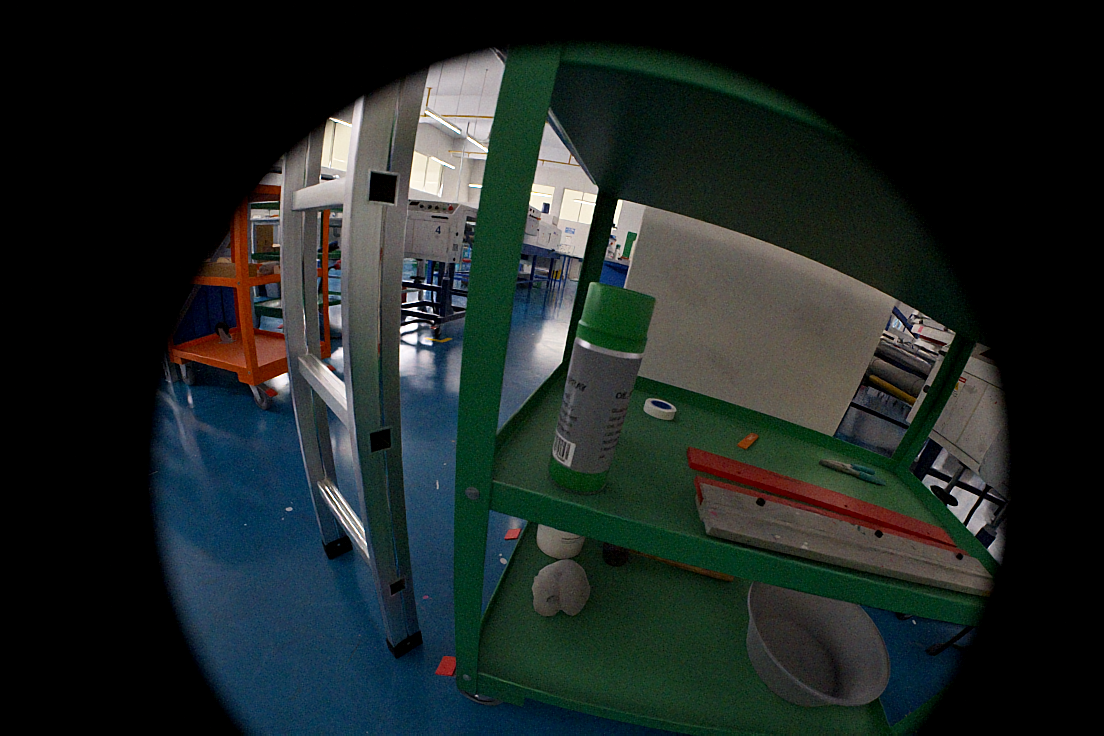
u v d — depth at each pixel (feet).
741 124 0.594
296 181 1.342
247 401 4.286
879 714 1.736
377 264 1.041
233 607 2.015
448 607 2.584
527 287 23.038
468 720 1.935
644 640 2.081
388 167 0.890
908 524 1.549
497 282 0.744
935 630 3.285
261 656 1.831
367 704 1.839
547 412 1.741
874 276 1.496
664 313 2.469
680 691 1.827
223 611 1.959
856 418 12.438
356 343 1.125
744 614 2.401
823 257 1.605
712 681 1.909
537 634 1.974
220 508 2.678
